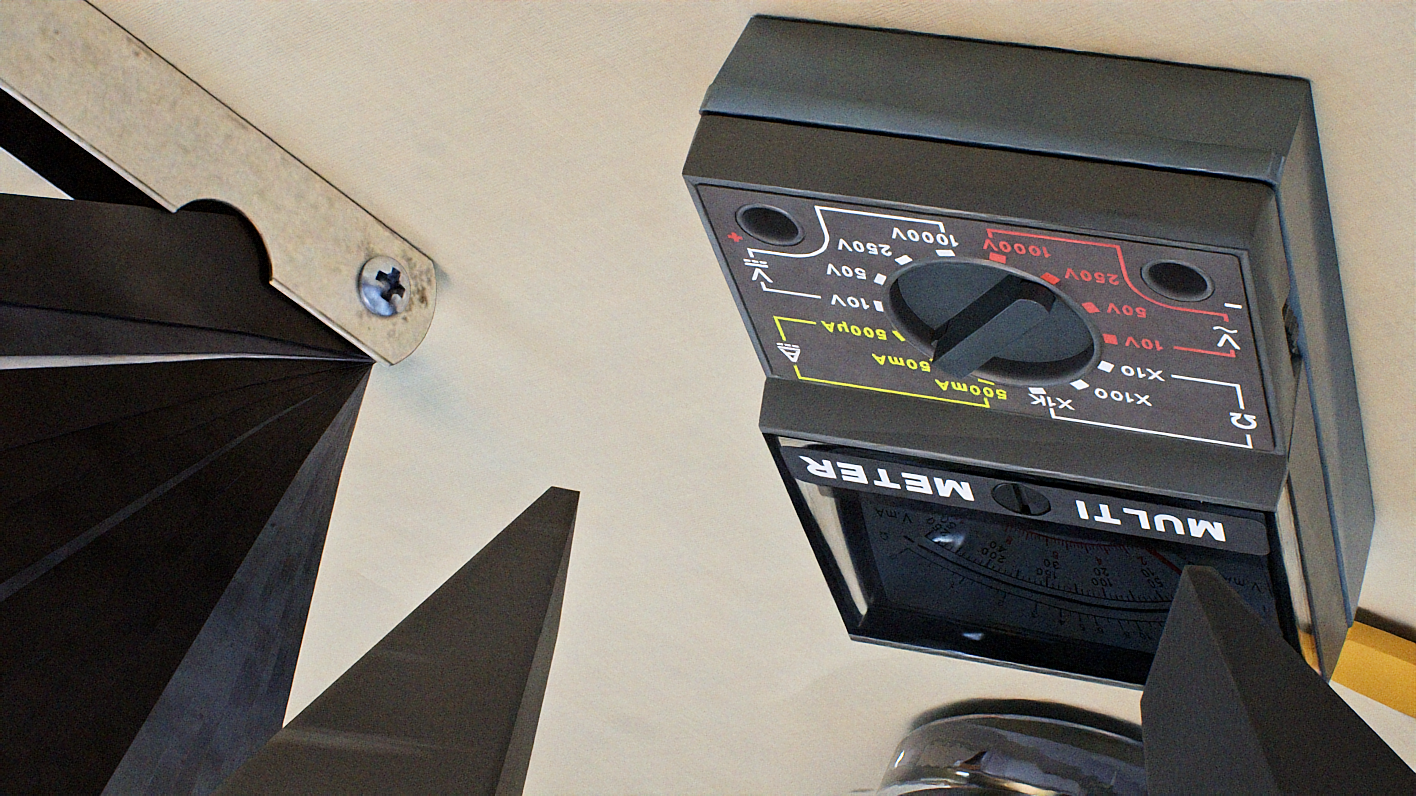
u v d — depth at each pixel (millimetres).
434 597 161
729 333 455
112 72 433
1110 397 385
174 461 437
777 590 520
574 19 400
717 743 581
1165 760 175
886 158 367
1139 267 359
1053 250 362
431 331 482
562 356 476
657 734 586
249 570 448
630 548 524
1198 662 171
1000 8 371
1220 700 167
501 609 161
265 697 448
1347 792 157
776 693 554
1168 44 367
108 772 428
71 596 425
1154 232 354
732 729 573
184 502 439
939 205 362
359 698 153
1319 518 405
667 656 555
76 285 426
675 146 418
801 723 562
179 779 436
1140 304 366
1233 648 168
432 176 443
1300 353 381
